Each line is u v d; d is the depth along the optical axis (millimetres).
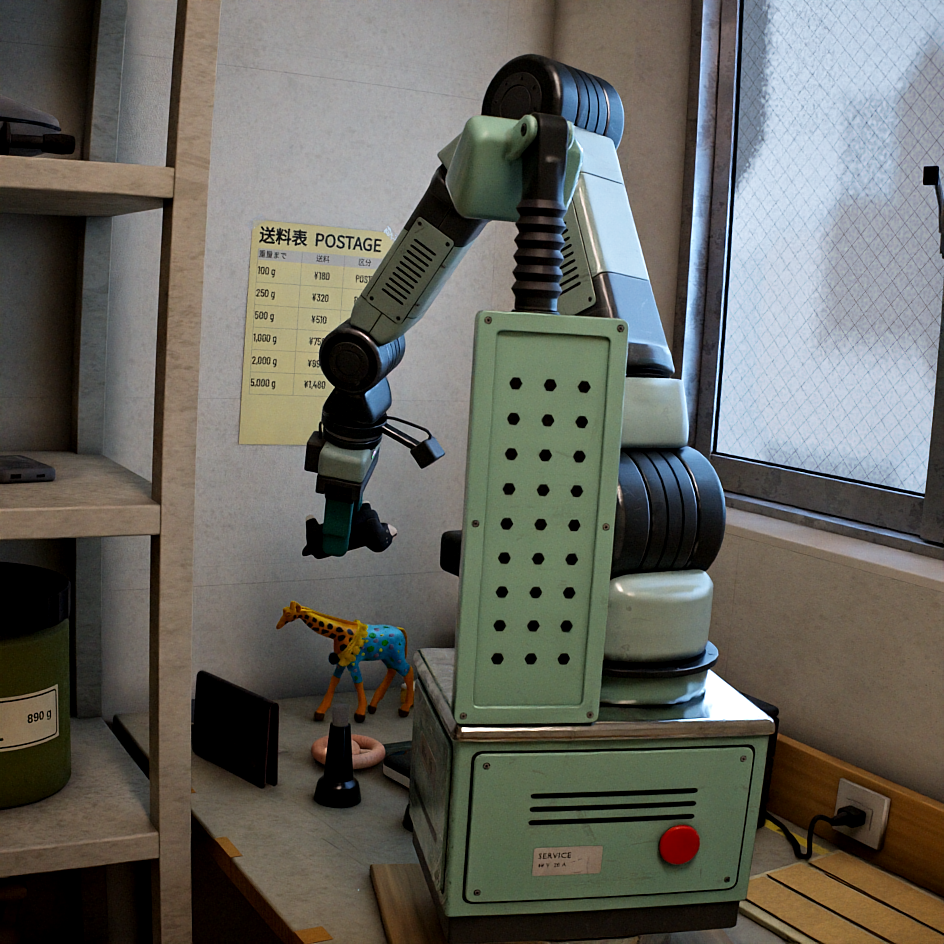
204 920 1698
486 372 862
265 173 1597
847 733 1313
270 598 1685
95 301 1462
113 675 1585
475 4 1715
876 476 1453
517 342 866
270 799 1343
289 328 1644
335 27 1615
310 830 1269
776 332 1598
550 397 876
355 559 1743
